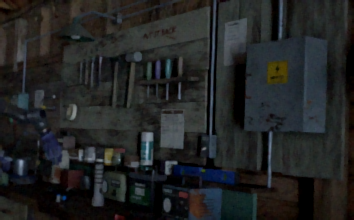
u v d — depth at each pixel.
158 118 2.954
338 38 1.978
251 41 2.366
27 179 3.476
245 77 2.160
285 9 2.206
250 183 2.488
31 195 2.839
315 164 2.037
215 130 2.541
